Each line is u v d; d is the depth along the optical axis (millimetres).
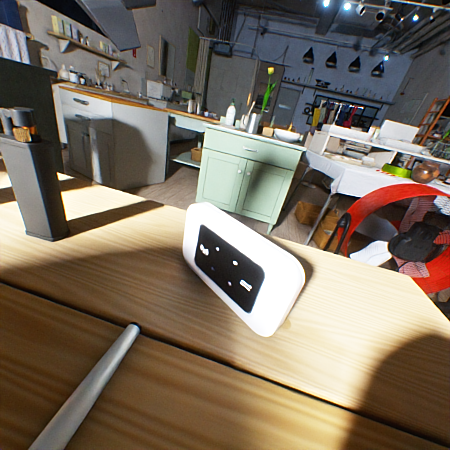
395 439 100
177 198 2124
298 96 6836
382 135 2037
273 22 6110
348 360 131
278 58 6452
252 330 136
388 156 1884
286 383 114
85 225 198
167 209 263
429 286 1213
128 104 1731
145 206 258
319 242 1806
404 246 1092
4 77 686
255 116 1489
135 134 1897
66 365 99
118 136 1769
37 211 157
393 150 1816
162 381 101
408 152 1819
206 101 7131
